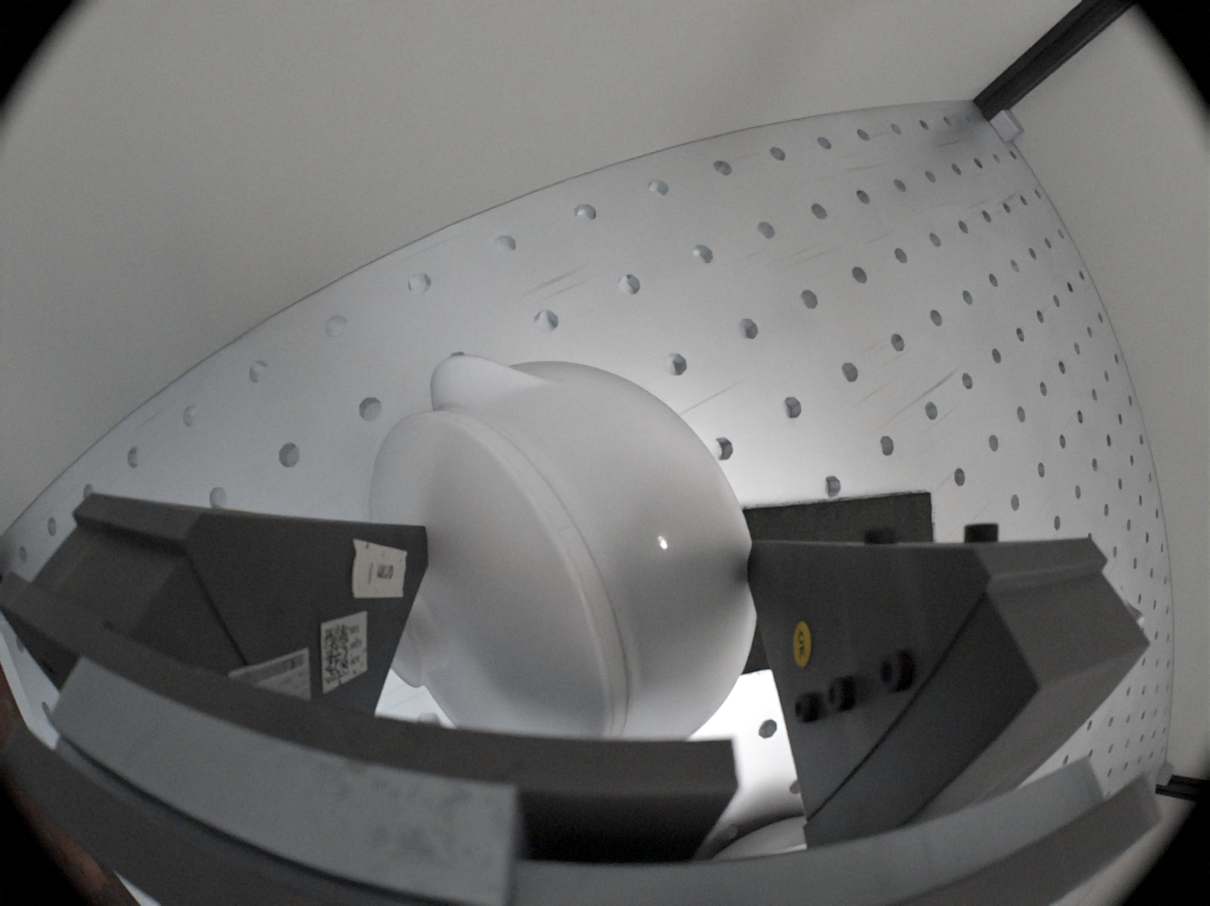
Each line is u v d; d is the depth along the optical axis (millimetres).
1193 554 335
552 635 117
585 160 281
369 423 255
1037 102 342
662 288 292
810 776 81
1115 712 330
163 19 68
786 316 304
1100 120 279
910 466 306
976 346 334
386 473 160
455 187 245
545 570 116
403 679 138
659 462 134
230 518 53
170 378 231
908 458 306
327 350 256
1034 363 348
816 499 290
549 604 116
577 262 286
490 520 124
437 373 167
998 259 357
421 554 133
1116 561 347
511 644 123
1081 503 341
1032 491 327
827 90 303
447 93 176
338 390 254
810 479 291
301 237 209
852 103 337
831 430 298
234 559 54
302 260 226
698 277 297
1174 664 368
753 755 263
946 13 222
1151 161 245
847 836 62
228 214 164
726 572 132
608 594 119
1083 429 354
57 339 136
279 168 161
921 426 312
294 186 176
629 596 126
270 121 136
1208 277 234
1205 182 187
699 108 274
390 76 151
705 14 188
